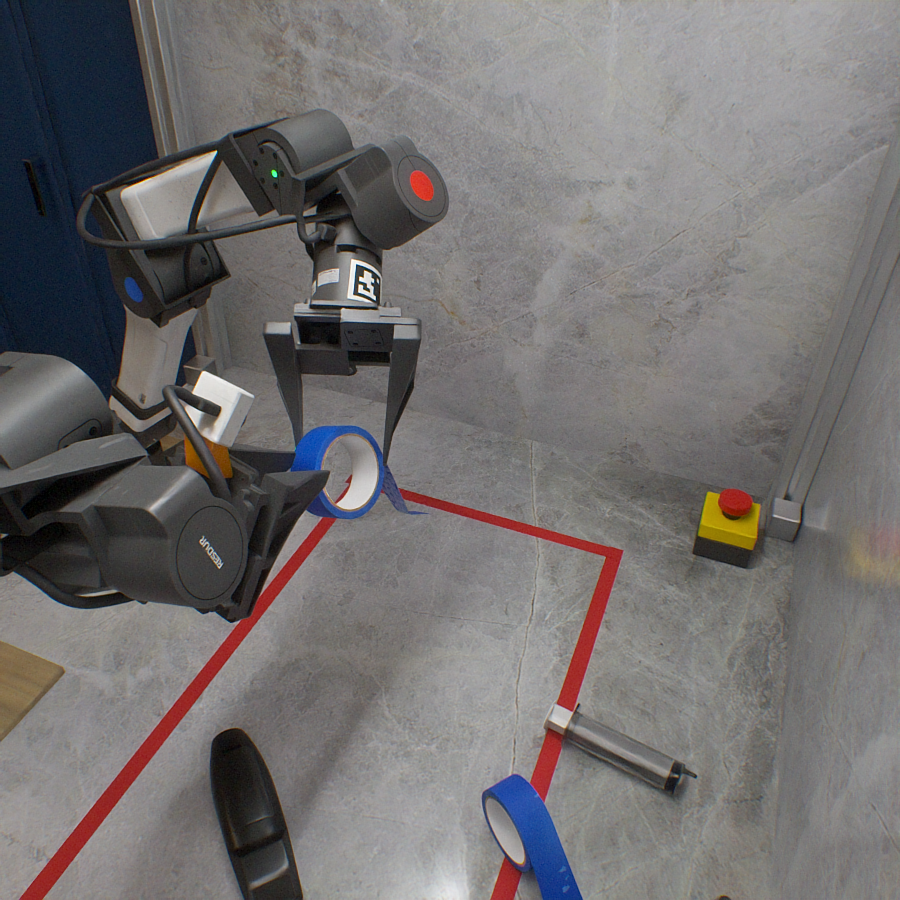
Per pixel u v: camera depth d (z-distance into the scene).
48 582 0.417
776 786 0.767
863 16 0.763
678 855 0.713
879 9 0.755
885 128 0.808
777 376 1.001
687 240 0.949
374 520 1.059
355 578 0.976
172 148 1.108
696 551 1.012
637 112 0.890
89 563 0.414
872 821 0.484
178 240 0.601
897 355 0.729
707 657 0.889
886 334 0.798
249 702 0.833
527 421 1.190
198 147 0.636
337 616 0.928
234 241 1.209
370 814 0.739
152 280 0.771
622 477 1.139
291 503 0.562
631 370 1.075
